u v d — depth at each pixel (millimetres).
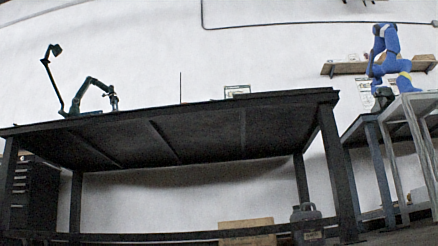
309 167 2612
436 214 1221
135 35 3410
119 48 3345
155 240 1371
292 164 2635
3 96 3235
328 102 1591
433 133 2532
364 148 2644
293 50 3151
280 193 2537
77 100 1840
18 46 3599
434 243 643
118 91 3085
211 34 3316
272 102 1574
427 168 1321
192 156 2532
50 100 3123
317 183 2547
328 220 1356
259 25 3311
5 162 1578
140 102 3005
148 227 2483
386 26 1806
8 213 1502
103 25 3548
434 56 2790
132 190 2629
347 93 2894
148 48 3301
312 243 1505
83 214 2555
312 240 1512
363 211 2408
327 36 3215
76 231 2317
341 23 3293
